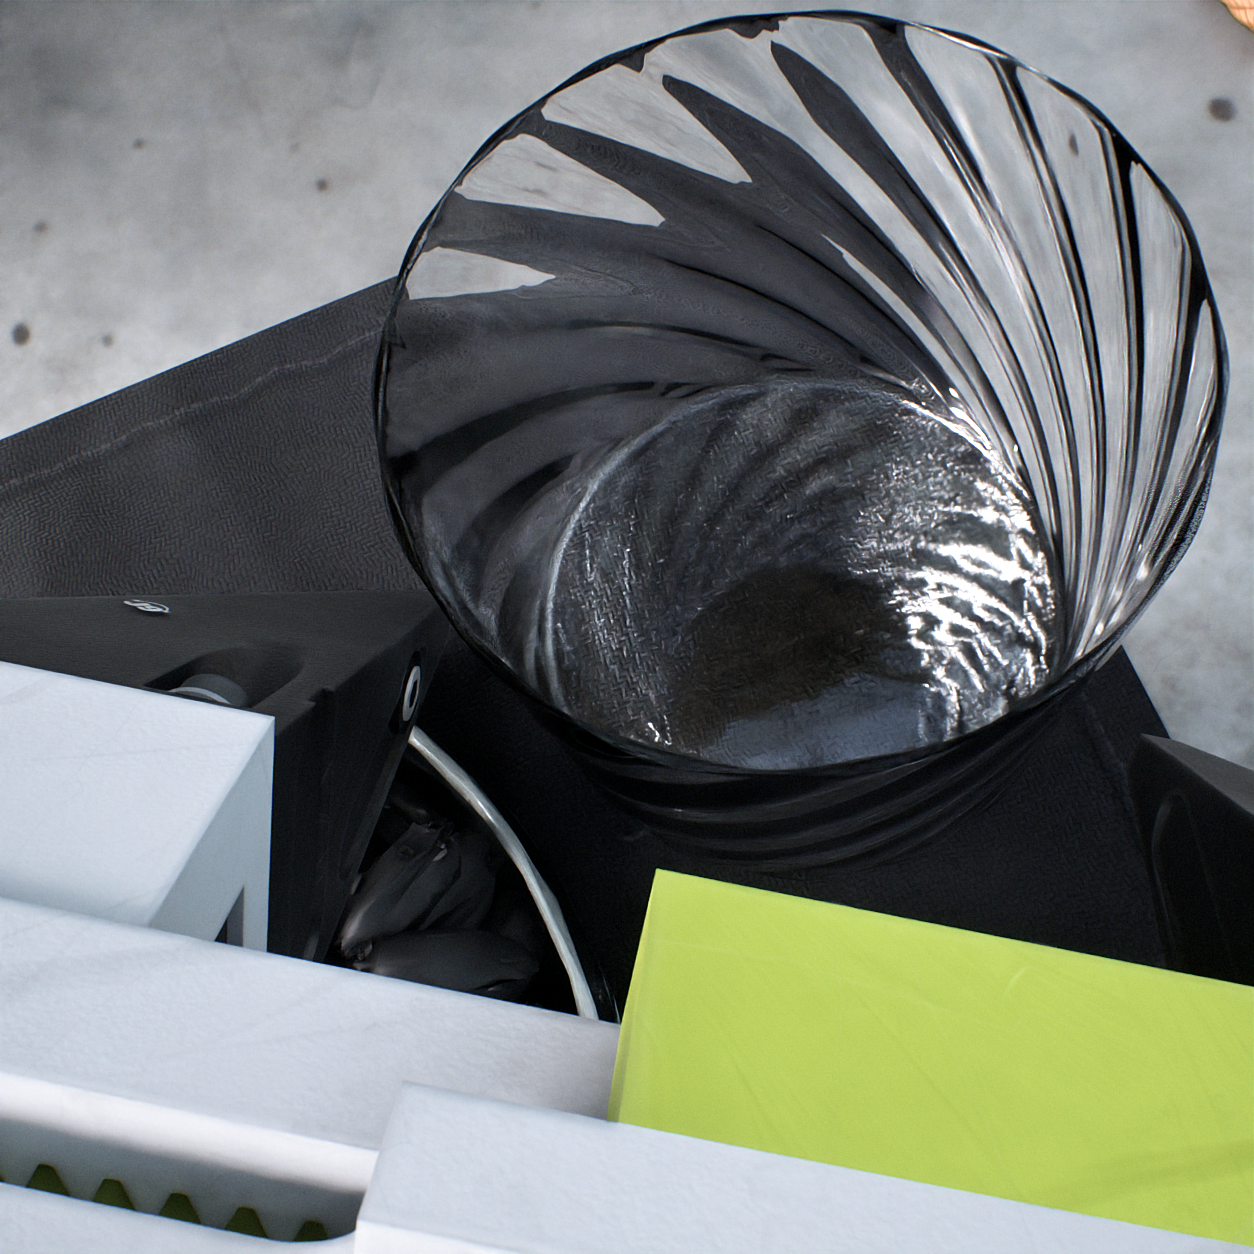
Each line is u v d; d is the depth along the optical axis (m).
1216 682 0.198
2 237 0.250
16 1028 0.061
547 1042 0.066
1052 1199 0.050
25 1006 0.063
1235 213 0.219
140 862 0.073
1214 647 0.200
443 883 0.174
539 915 0.192
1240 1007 0.061
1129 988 0.061
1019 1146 0.052
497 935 0.175
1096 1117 0.054
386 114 0.246
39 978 0.064
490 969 0.171
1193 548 0.204
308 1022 0.064
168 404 0.234
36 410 0.238
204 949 0.067
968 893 0.194
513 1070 0.064
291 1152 0.060
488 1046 0.065
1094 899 0.191
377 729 0.122
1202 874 0.129
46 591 0.227
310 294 0.237
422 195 0.240
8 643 0.096
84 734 0.081
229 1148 0.060
